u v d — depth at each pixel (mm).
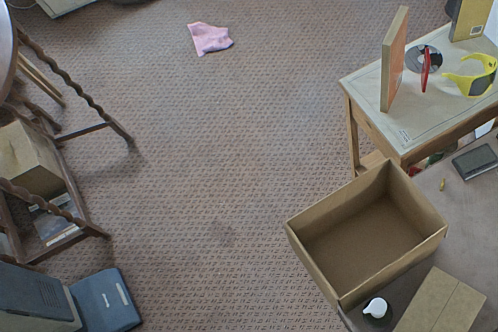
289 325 1477
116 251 1602
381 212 831
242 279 1546
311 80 1898
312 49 1969
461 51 992
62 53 2002
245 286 1536
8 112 1874
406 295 770
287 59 1950
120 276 1526
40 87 1747
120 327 1414
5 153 1582
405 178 695
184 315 1500
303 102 1851
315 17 2049
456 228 819
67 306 1280
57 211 1348
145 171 1736
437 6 2055
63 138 1640
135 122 1834
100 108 1585
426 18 2026
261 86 1892
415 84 958
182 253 1592
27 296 1134
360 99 946
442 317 669
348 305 698
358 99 946
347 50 1961
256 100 1863
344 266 790
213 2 2107
